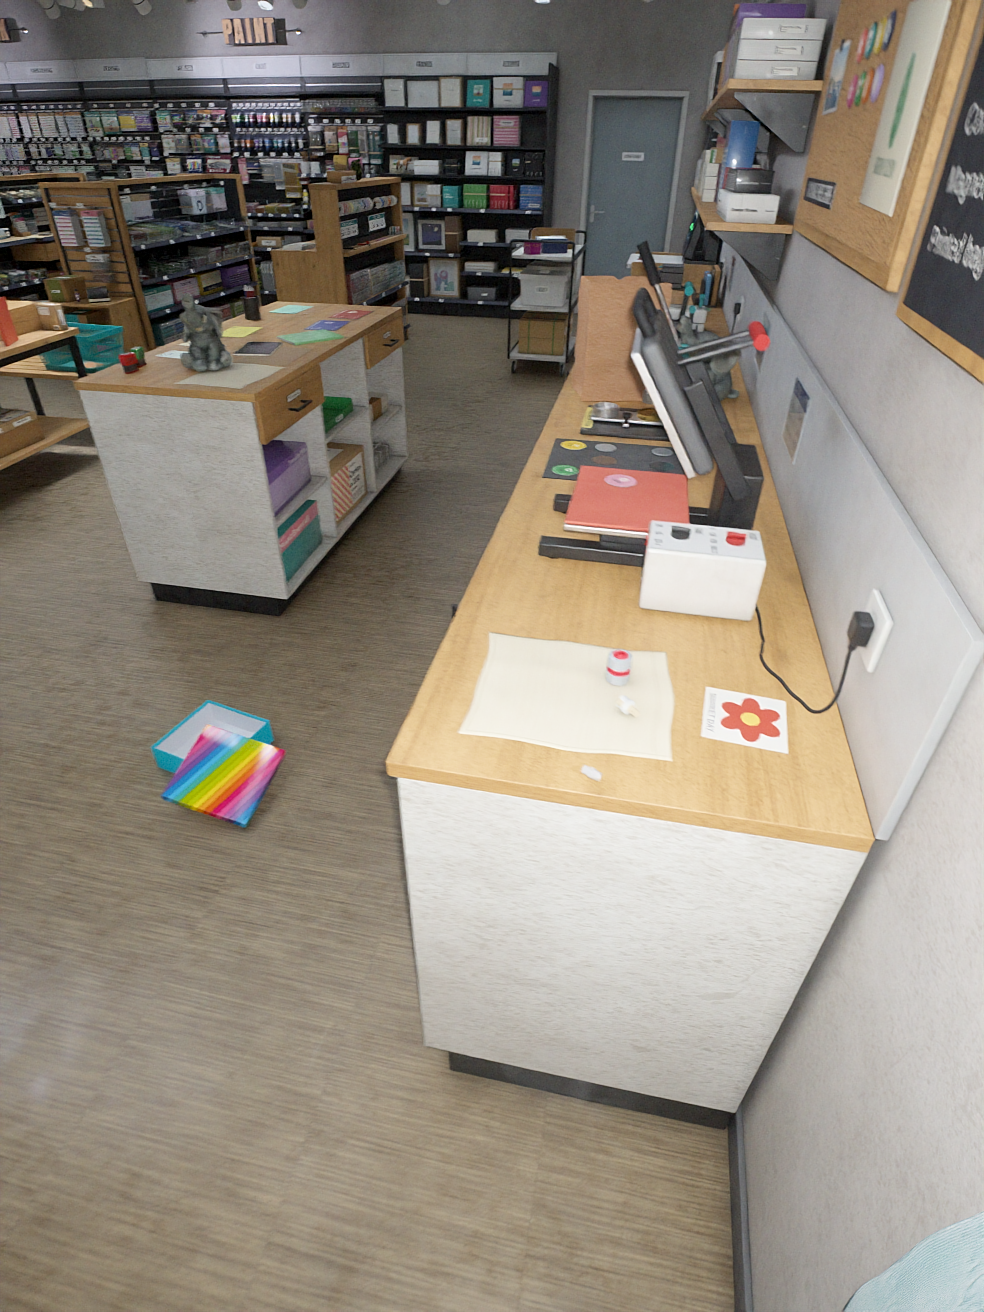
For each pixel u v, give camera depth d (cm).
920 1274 46.6
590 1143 137.9
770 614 128.8
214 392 238.5
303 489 295.8
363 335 319.6
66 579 312.0
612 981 116.7
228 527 269.3
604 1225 127.1
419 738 100.9
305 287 545.8
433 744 99.9
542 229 596.2
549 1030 130.2
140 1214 127.0
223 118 764.7
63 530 351.0
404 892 184.3
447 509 375.9
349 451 341.4
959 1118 63.0
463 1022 135.1
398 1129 139.5
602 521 136.4
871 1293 52.2
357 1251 123.4
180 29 735.4
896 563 92.0
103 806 206.2
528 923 112.0
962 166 84.0
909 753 80.7
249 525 266.8
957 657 72.3
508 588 134.9
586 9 662.7
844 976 94.8
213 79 750.3
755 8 212.5
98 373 255.9
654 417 208.6
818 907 96.3
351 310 353.8
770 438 191.7
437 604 298.9
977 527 74.8
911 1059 73.4
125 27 743.6
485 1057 141.7
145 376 252.8
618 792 93.0
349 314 345.5
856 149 134.9
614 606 130.2
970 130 82.7
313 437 298.3
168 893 182.8
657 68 677.6
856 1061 87.0
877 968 84.9
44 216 702.7
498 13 677.5
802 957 103.2
